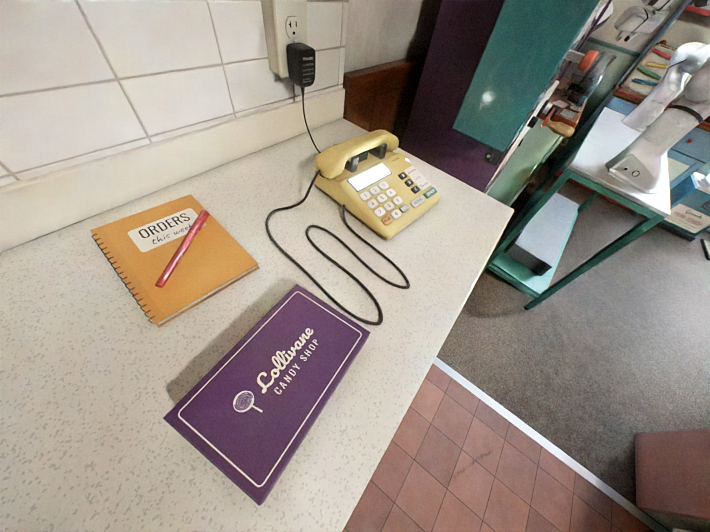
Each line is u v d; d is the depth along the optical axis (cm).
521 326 148.7
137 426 25.5
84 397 26.2
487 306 153.2
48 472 22.6
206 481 24.0
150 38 34.3
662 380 143.3
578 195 257.0
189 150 45.3
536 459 108.8
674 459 102.8
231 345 31.6
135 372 28.2
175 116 41.6
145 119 38.7
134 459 24.1
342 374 27.9
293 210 47.8
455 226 53.2
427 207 52.5
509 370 131.0
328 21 54.4
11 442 23.4
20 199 32.3
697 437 100.6
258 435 23.5
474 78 60.9
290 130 61.1
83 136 34.4
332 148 46.6
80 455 23.6
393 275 42.6
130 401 26.6
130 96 35.9
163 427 25.8
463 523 92.3
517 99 58.5
